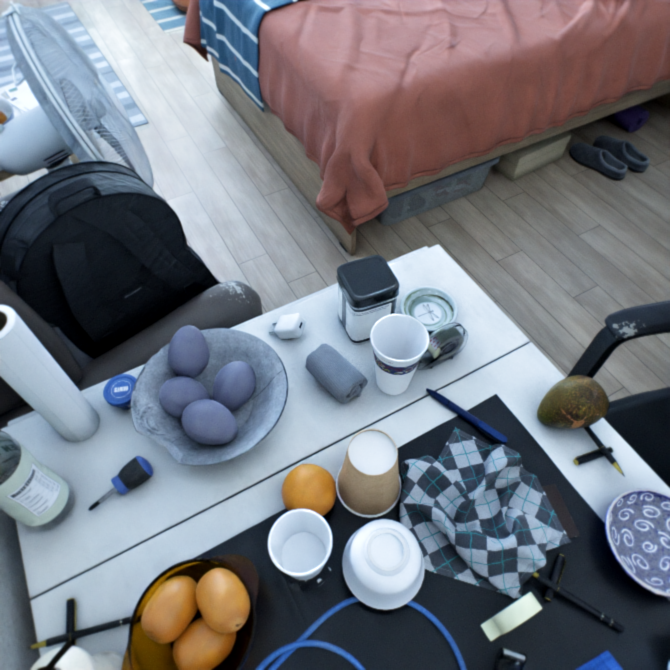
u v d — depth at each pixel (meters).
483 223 2.096
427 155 1.743
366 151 1.589
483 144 1.833
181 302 1.213
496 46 1.721
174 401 0.703
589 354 0.980
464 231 2.069
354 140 1.577
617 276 1.918
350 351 0.840
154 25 3.200
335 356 0.769
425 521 0.671
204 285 1.238
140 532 0.674
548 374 0.810
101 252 0.942
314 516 0.616
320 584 0.631
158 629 0.537
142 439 0.752
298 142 2.001
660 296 1.858
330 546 0.590
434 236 2.054
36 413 0.817
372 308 0.781
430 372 0.814
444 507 0.687
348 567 0.602
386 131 1.612
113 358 1.026
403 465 0.714
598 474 0.714
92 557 0.656
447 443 0.740
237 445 0.684
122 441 0.750
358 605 0.620
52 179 0.877
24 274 0.847
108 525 0.679
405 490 0.678
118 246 0.961
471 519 0.675
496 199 2.183
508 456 0.697
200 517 0.684
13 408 1.034
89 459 0.734
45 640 0.584
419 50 1.711
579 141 2.425
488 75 1.677
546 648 0.591
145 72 2.853
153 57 2.955
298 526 0.650
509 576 0.625
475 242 2.031
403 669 0.581
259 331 0.866
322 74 1.651
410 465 0.695
